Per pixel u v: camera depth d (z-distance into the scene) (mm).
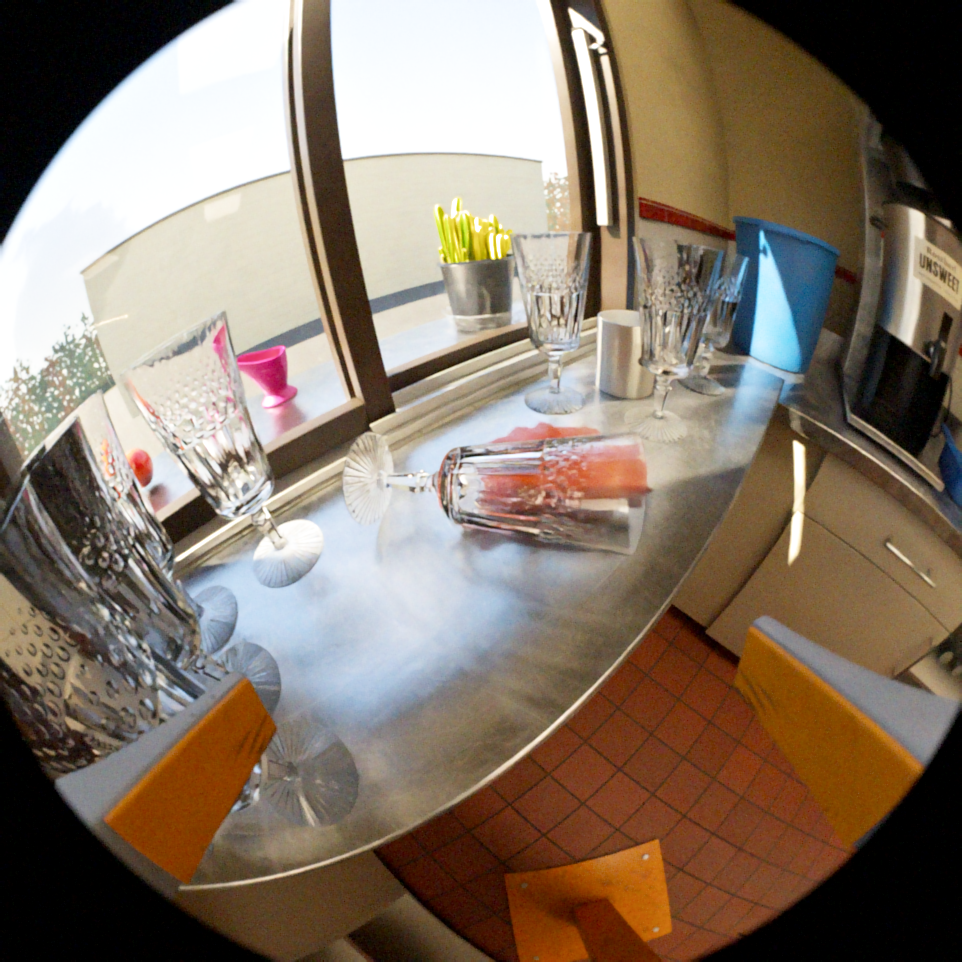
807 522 501
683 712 785
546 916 304
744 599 720
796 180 409
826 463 426
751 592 693
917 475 256
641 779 648
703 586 862
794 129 270
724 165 554
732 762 587
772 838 274
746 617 730
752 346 615
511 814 630
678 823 487
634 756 715
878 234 224
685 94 322
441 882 438
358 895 253
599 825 557
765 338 569
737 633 776
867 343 417
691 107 355
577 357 512
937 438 306
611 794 633
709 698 794
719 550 768
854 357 473
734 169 558
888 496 306
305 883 202
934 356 145
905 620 259
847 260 428
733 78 270
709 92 350
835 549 447
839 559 440
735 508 681
